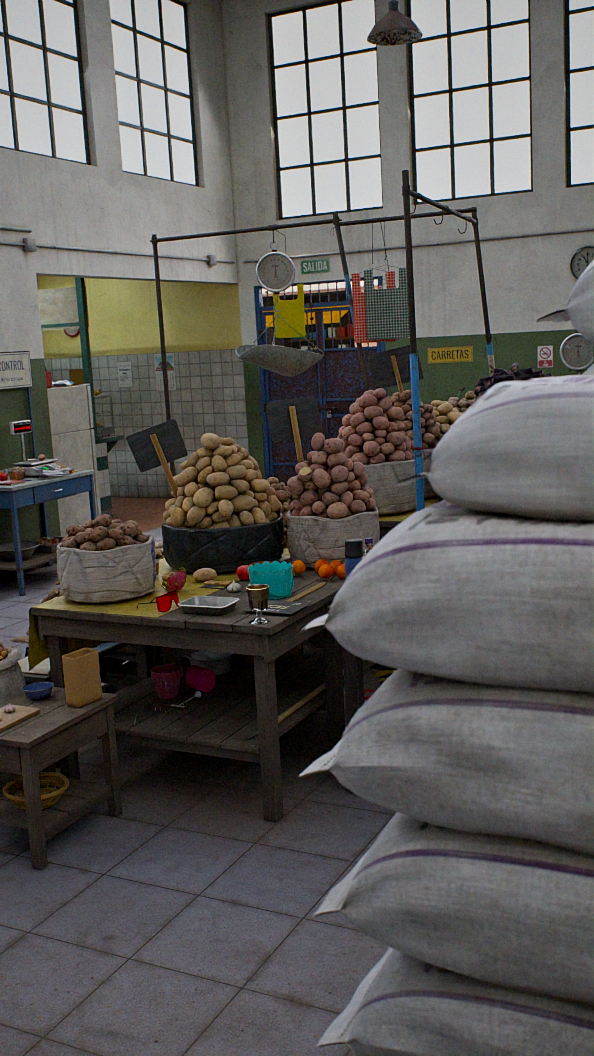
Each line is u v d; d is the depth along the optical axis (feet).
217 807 13.974
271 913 11.307
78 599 14.425
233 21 38.107
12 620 24.473
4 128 28.948
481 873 5.117
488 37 34.485
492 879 5.080
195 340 41.168
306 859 12.444
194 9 36.668
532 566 4.704
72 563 14.315
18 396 29.290
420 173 36.358
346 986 9.962
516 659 4.808
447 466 5.103
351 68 36.791
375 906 5.438
